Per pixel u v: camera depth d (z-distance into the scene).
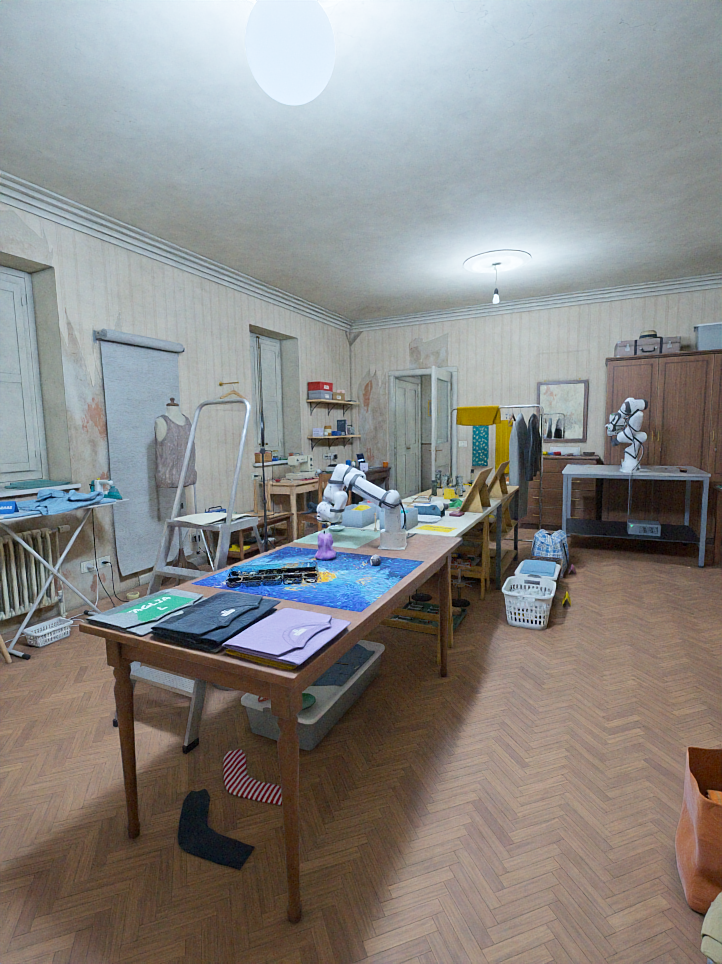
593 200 3.595
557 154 2.977
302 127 2.664
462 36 2.066
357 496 7.887
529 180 3.285
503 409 6.716
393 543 2.330
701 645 2.901
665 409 5.331
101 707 2.364
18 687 2.567
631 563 4.645
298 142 2.802
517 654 2.832
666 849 1.515
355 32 2.034
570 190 3.435
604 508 5.706
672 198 3.587
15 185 3.166
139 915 1.339
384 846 1.545
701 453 5.223
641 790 1.761
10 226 3.235
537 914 1.321
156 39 2.051
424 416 8.839
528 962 1.203
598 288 5.909
